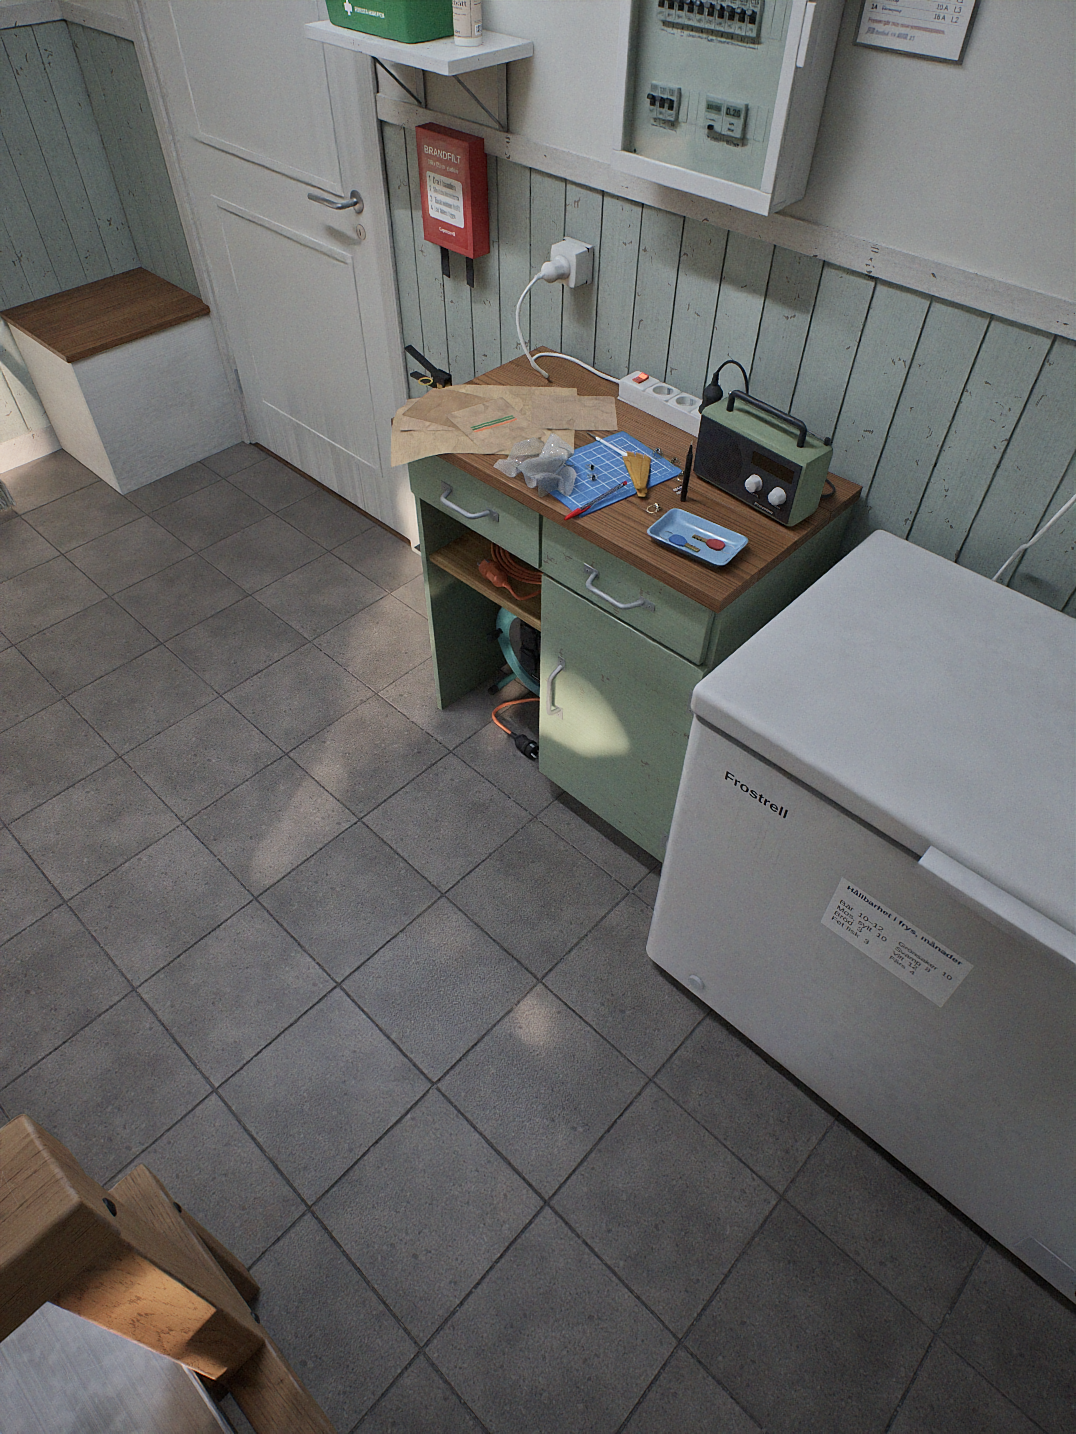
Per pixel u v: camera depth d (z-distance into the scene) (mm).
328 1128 1682
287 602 2698
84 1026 1813
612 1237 1562
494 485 1642
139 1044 1788
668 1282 1517
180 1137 1670
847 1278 1523
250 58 2172
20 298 2928
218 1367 997
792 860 1347
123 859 2081
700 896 1592
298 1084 1736
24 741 2321
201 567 2809
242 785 2228
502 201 1855
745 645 1344
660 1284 1515
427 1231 1567
